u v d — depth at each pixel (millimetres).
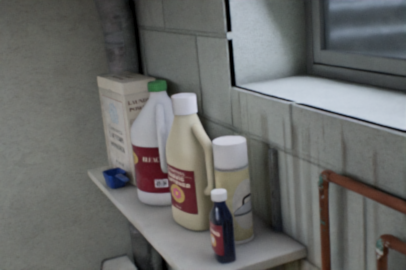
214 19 1279
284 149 1116
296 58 1329
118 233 2004
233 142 1097
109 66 1769
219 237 1045
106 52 1763
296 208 1110
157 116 1305
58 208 1899
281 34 1300
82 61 1832
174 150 1195
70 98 1841
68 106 1843
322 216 962
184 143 1173
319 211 967
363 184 862
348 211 956
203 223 1201
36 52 1770
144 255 1913
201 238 1175
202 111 1445
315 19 1278
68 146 1870
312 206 1056
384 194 816
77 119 1864
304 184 1066
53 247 1919
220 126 1358
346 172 947
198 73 1421
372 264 924
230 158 1088
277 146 1138
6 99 1762
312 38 1306
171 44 1547
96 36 1834
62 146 1862
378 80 1128
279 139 1118
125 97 1462
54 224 1904
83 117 1870
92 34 1828
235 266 1048
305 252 1097
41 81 1794
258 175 1229
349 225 961
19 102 1780
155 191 1353
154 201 1362
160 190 1349
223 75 1292
